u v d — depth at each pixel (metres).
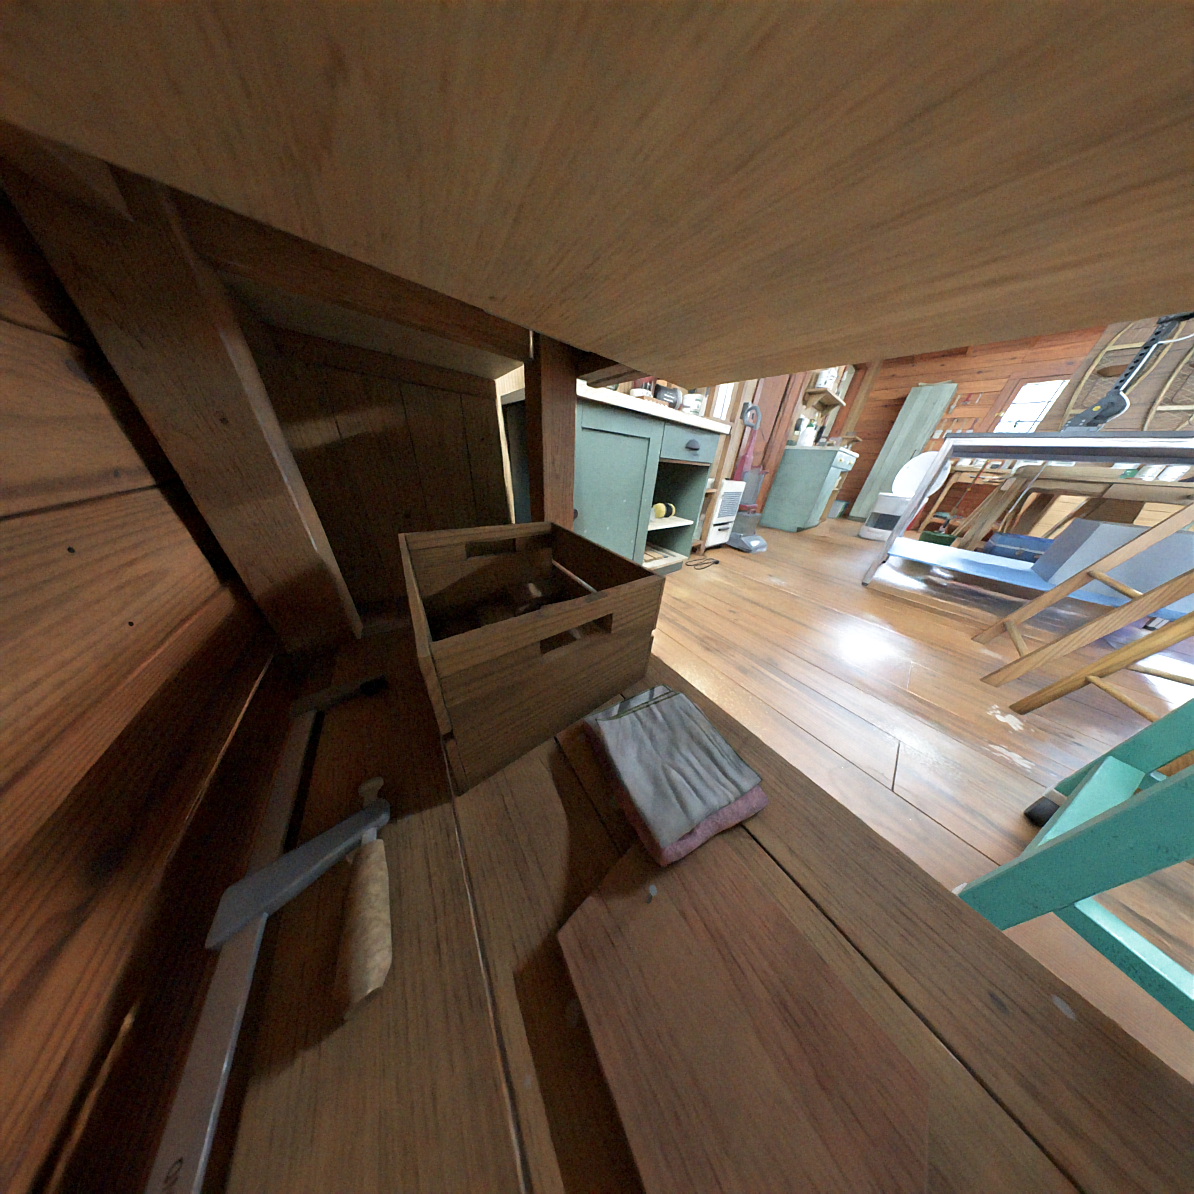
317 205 0.115
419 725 0.342
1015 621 1.041
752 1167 0.133
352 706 0.358
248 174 0.103
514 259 0.136
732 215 0.102
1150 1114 0.160
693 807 0.251
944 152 0.077
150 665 0.245
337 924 0.198
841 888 0.238
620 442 0.914
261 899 0.196
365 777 0.285
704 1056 0.157
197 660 0.294
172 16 0.065
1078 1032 0.183
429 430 0.931
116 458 0.265
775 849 0.259
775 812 0.287
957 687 0.857
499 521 1.213
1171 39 0.055
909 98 0.067
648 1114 0.142
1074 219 0.092
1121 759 0.437
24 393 0.207
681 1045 0.160
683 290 0.149
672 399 1.248
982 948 0.213
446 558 0.486
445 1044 0.162
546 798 0.281
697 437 1.150
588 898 0.210
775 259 0.121
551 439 0.563
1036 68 0.060
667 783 0.274
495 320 0.448
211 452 0.313
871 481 3.889
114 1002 0.172
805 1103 0.148
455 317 0.416
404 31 0.064
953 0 0.053
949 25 0.056
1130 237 0.097
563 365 0.521
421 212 0.113
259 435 0.330
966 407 3.357
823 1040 0.165
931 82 0.064
